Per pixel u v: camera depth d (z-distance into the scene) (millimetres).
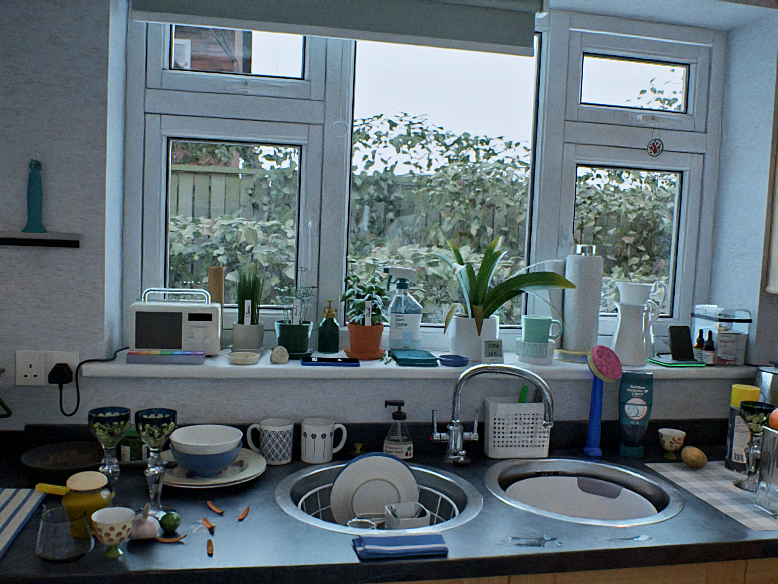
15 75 1570
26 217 1602
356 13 1817
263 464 1572
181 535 1250
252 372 1697
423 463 1718
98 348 1658
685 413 1971
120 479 1513
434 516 1642
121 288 1860
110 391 1672
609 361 1801
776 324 2002
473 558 1216
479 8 1877
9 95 1571
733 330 2038
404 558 1201
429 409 1826
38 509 1329
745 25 2058
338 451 1772
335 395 1776
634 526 1375
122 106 1793
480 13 1878
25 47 1569
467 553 1230
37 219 1583
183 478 1463
